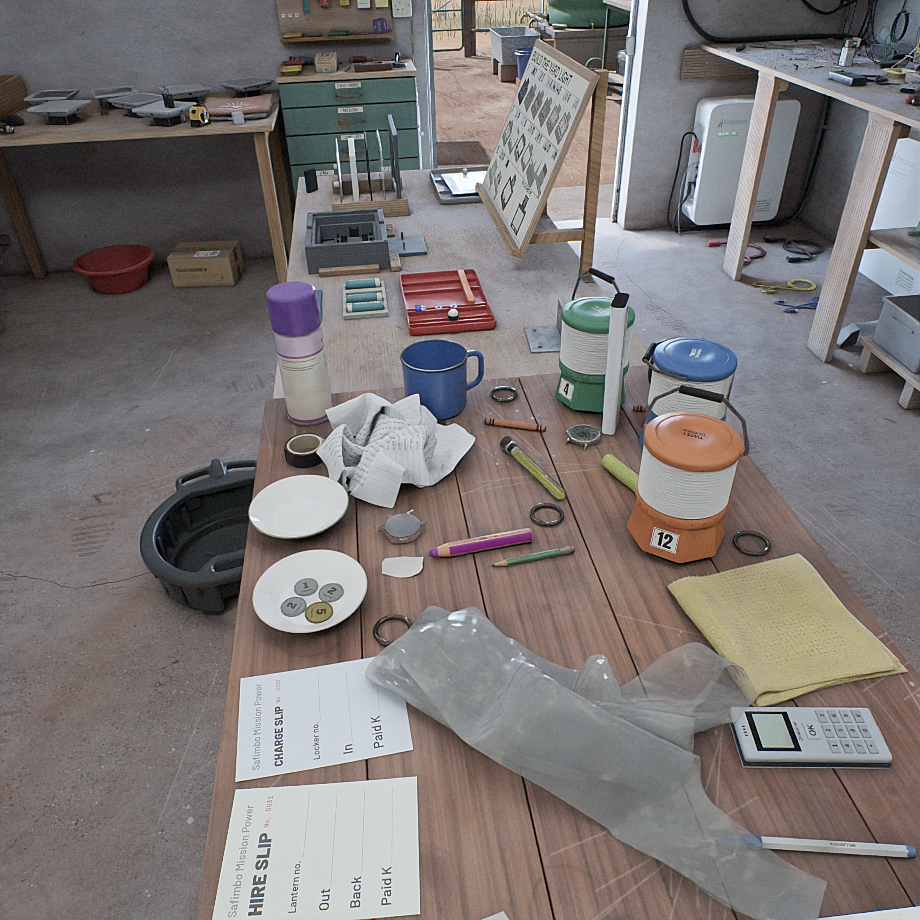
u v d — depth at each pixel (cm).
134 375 301.2
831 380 284.2
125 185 372.7
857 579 201.0
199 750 165.1
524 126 154.4
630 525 79.9
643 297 348.3
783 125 377.9
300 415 99.2
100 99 316.3
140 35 337.3
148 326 336.9
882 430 256.8
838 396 274.9
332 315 136.6
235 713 64.3
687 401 85.0
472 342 126.7
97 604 201.0
